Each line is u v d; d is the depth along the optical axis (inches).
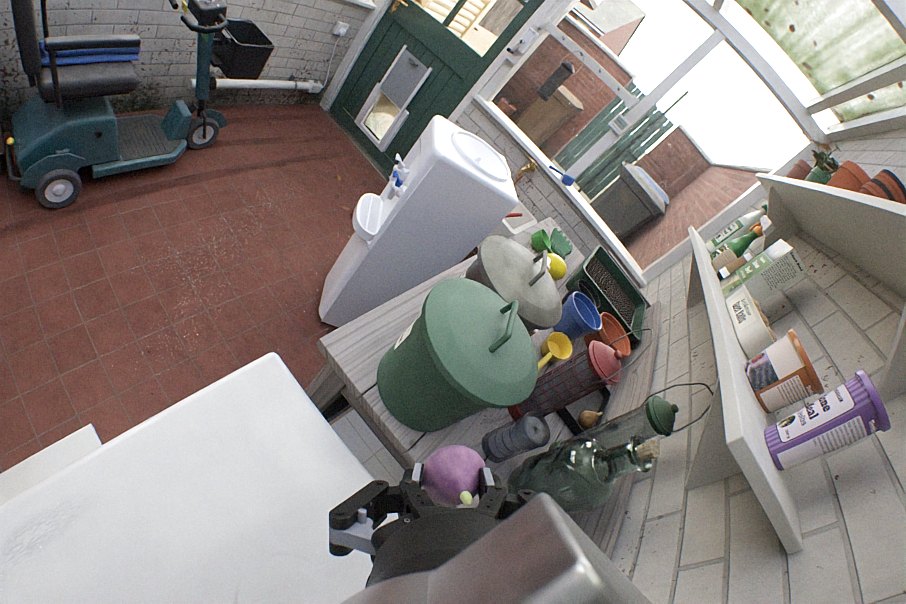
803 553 10.22
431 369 19.00
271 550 15.26
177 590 11.65
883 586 6.15
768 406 15.81
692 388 29.64
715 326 19.57
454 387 17.87
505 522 3.07
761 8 38.97
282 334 58.44
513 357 19.68
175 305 49.22
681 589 13.89
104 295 42.43
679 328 42.71
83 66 33.09
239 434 17.61
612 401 37.22
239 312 55.61
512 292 24.02
